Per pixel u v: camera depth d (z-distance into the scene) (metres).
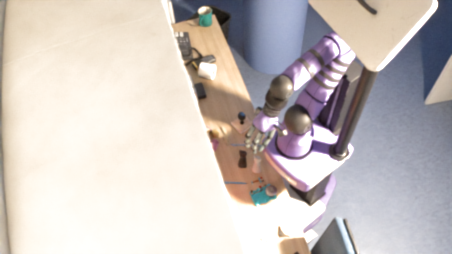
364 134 2.780
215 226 0.509
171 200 0.522
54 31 0.634
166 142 0.550
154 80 0.585
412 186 2.644
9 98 0.590
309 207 2.346
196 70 2.073
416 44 3.057
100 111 0.571
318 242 1.780
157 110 0.567
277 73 2.957
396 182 2.657
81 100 0.580
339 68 1.284
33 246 0.509
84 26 0.633
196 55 2.108
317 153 1.630
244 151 1.786
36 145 0.558
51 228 0.516
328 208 2.612
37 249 0.508
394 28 0.811
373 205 2.609
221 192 0.523
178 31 2.173
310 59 1.166
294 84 1.183
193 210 0.517
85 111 0.573
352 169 2.695
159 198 0.524
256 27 2.574
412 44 3.057
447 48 3.047
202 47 2.125
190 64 2.088
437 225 2.552
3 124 0.574
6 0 0.679
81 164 0.544
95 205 0.524
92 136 0.558
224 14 2.728
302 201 2.359
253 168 1.840
